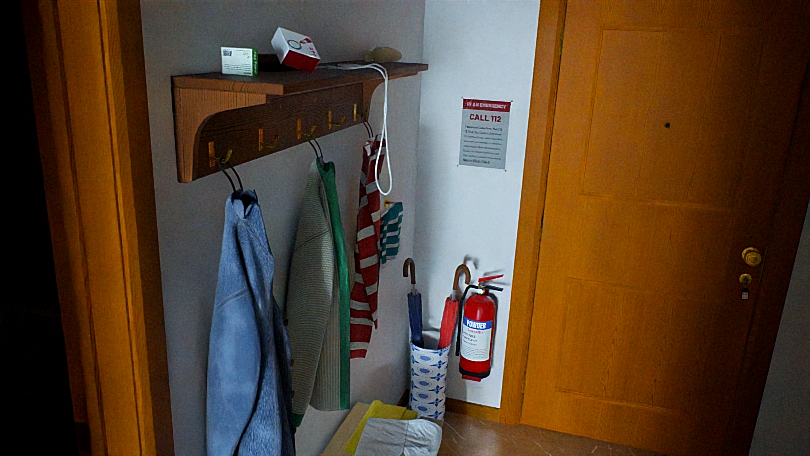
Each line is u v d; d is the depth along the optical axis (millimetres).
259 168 1537
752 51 2407
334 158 1975
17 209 3716
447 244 2979
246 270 1322
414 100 2741
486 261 2944
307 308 1703
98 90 1031
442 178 2899
